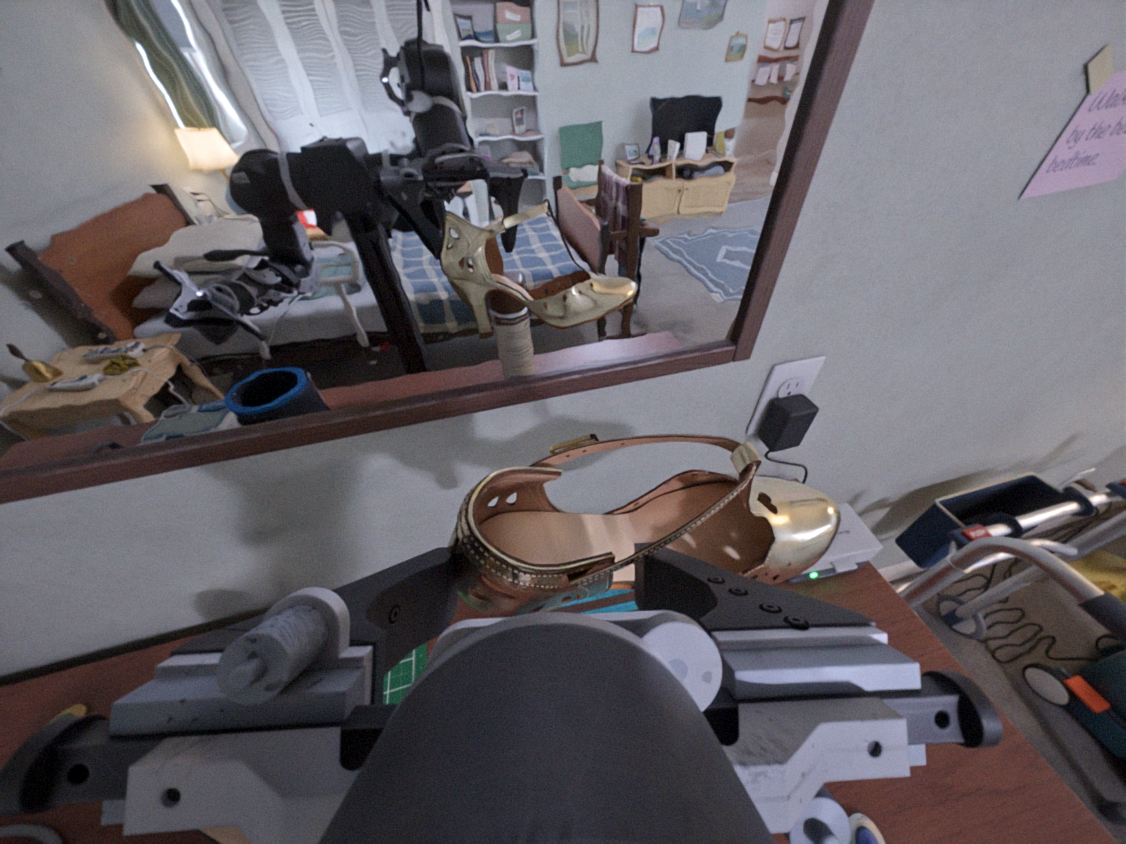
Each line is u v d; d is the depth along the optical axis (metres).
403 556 0.498
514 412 0.385
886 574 1.253
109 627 0.438
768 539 0.251
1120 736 0.960
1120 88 0.323
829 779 0.069
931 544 0.798
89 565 0.371
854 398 0.532
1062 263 0.457
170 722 0.069
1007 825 0.330
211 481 0.344
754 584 0.117
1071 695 1.013
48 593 0.381
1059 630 1.203
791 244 0.340
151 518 0.354
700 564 0.137
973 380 0.586
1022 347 0.560
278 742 0.066
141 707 0.069
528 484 0.178
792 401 0.464
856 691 0.079
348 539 0.447
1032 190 0.370
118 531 0.354
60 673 0.431
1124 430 0.940
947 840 0.324
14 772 0.063
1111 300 0.539
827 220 0.334
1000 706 1.069
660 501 0.273
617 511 0.240
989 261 0.422
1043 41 0.283
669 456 0.507
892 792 0.345
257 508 0.379
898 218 0.352
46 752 0.066
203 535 0.384
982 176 0.347
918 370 0.528
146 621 0.448
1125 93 0.327
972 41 0.270
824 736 0.070
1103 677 0.987
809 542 0.227
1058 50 0.290
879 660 0.081
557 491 0.493
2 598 0.370
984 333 0.511
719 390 0.446
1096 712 0.970
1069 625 1.213
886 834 0.327
